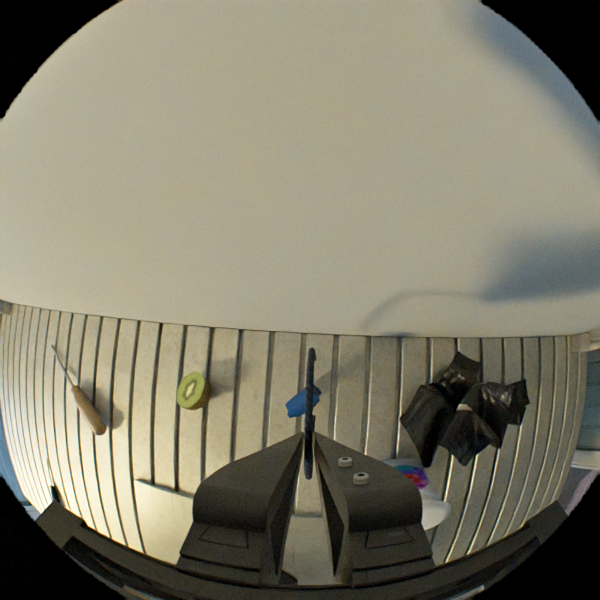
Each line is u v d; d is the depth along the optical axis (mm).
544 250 98
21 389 425
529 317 237
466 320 267
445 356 396
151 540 324
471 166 62
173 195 88
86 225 107
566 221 71
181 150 66
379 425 378
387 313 253
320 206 93
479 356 402
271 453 92
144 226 111
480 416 320
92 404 412
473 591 213
